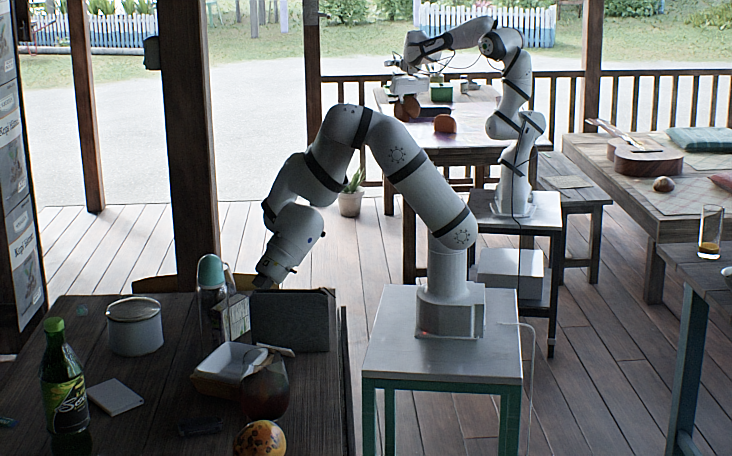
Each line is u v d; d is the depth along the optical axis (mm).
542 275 3408
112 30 12595
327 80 5171
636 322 3690
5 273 3393
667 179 4071
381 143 1548
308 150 1663
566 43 12223
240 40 13237
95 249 4713
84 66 5089
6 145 744
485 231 3319
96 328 1680
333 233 4876
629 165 4330
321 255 4556
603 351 3449
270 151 6671
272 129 7389
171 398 1423
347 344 1659
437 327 1726
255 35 13425
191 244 1855
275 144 6880
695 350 2525
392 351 1685
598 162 4607
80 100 5145
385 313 1852
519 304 3393
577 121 7436
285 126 7487
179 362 1544
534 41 11824
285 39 13230
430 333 1739
